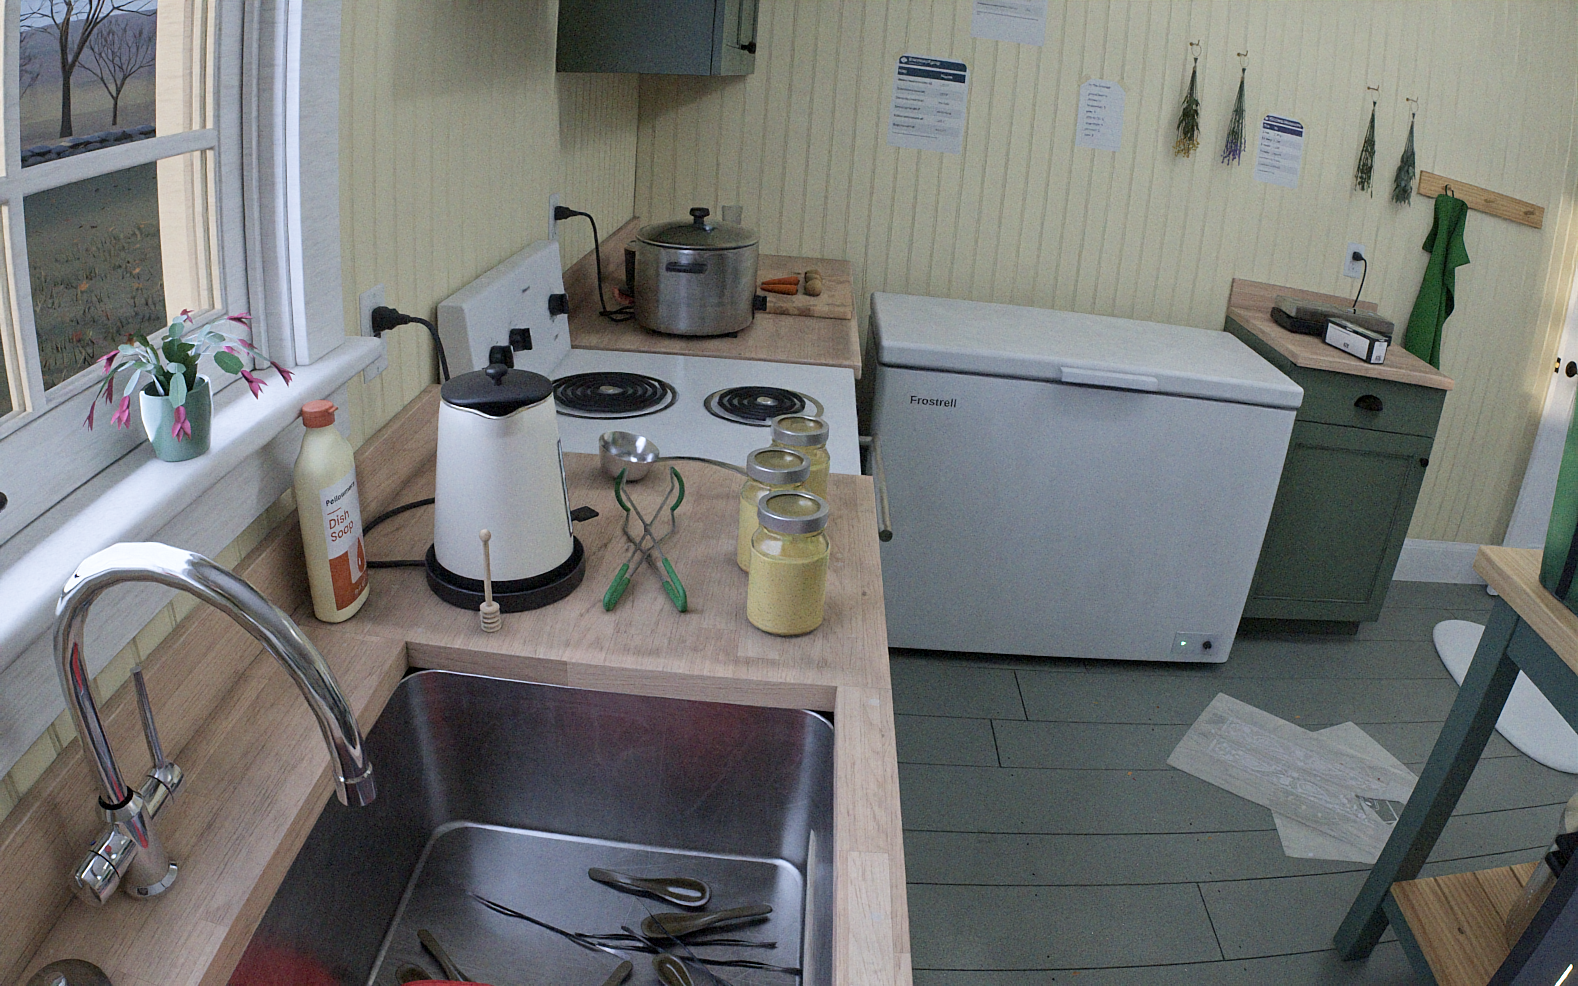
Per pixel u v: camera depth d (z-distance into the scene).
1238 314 2.788
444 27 1.228
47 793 0.537
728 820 1.001
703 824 1.005
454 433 0.957
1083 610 2.542
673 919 0.914
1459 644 2.754
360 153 1.047
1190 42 2.556
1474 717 1.369
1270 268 2.819
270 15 0.807
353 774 0.517
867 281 2.905
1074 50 2.596
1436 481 3.075
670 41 1.793
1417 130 2.593
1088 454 2.367
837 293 2.362
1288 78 2.573
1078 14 2.552
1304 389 2.436
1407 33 2.467
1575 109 2.481
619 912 0.926
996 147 2.726
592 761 0.981
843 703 0.909
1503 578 1.290
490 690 0.955
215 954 0.547
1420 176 2.644
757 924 0.929
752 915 0.927
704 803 0.994
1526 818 1.971
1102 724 2.395
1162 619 2.547
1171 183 2.738
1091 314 2.751
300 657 0.488
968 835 2.009
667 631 1.000
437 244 1.343
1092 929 1.755
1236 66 2.575
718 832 1.008
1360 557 2.640
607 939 0.891
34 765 0.547
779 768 0.974
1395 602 3.060
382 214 1.139
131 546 0.472
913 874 1.896
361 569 0.974
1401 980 1.552
